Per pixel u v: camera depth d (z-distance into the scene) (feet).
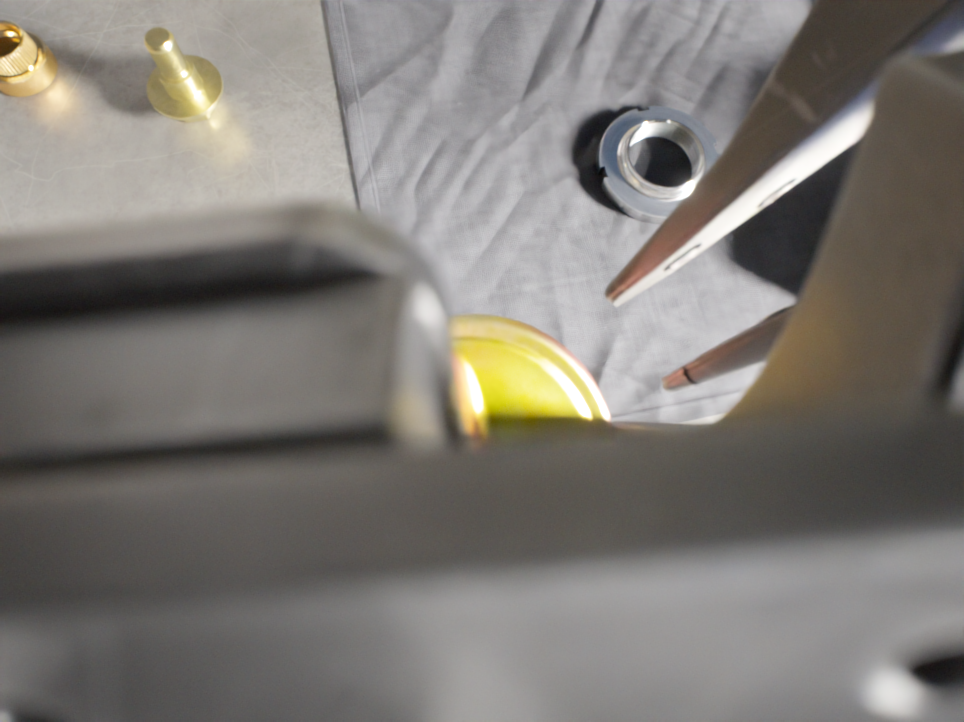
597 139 1.119
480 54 1.151
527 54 1.156
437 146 1.100
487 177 1.089
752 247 1.082
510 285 1.042
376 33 1.151
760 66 1.176
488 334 0.411
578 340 1.024
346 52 1.138
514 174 1.094
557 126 1.122
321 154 1.089
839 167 1.130
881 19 0.272
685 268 1.066
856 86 0.289
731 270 1.069
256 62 1.128
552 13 1.182
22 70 1.052
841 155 1.136
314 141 1.095
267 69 1.126
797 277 1.072
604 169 1.080
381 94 1.120
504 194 1.083
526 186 1.089
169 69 0.989
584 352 1.020
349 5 1.163
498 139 1.109
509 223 1.070
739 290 1.060
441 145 1.100
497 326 0.410
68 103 1.089
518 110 1.126
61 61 1.109
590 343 1.024
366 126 1.102
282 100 1.112
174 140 1.082
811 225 1.098
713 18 1.198
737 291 1.060
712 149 1.095
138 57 1.119
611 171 1.075
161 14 1.143
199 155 1.077
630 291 0.433
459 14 1.171
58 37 1.121
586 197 1.089
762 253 1.080
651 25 1.186
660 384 1.013
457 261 1.048
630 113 1.105
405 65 1.137
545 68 1.151
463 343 0.410
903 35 0.268
